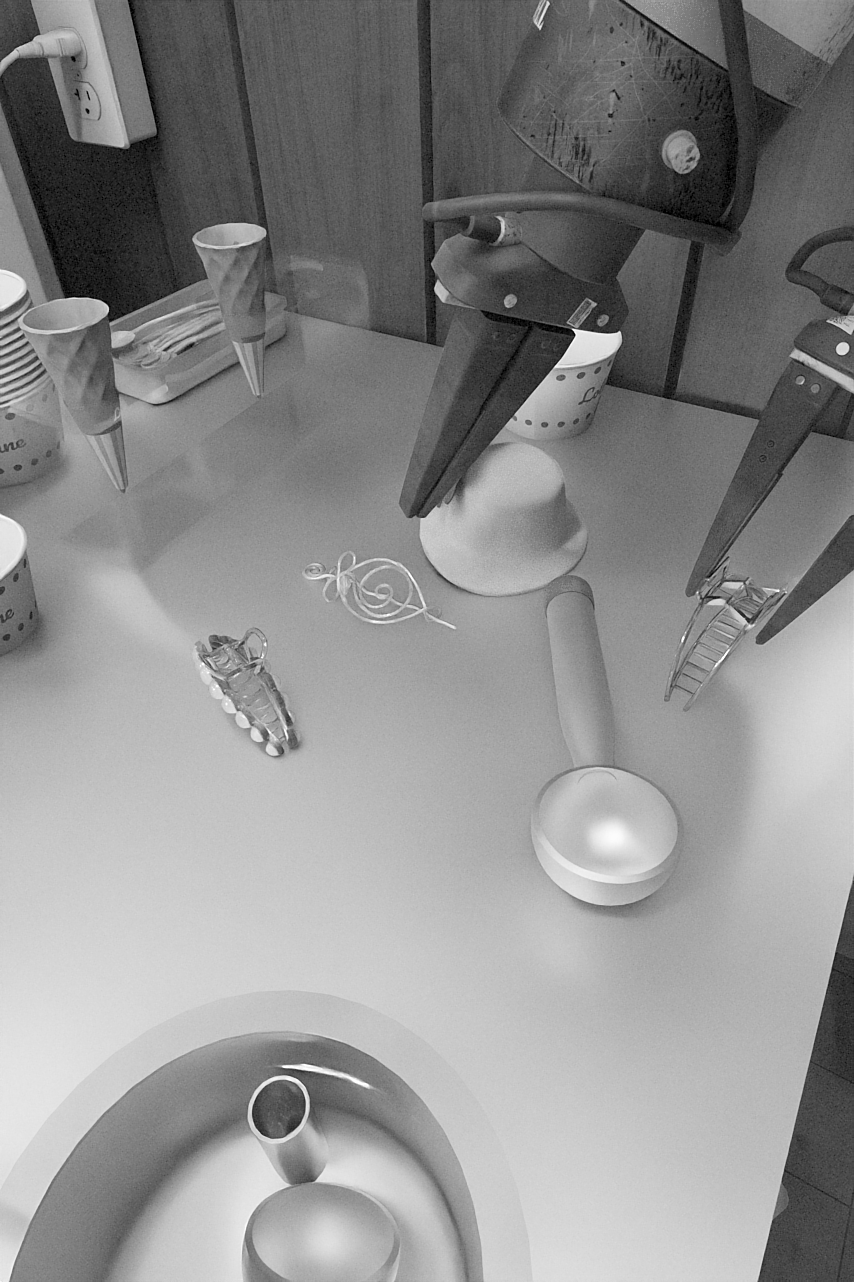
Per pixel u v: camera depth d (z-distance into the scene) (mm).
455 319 372
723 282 614
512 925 357
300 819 398
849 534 402
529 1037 323
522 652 476
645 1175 289
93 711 451
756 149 280
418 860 380
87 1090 311
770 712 439
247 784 414
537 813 352
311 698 454
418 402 689
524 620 495
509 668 467
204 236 561
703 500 579
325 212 746
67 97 751
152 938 356
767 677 457
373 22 624
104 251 921
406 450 636
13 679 470
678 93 271
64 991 341
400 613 502
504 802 402
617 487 593
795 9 254
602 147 285
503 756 422
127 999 338
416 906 364
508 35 584
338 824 395
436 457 419
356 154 697
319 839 390
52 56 695
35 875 380
